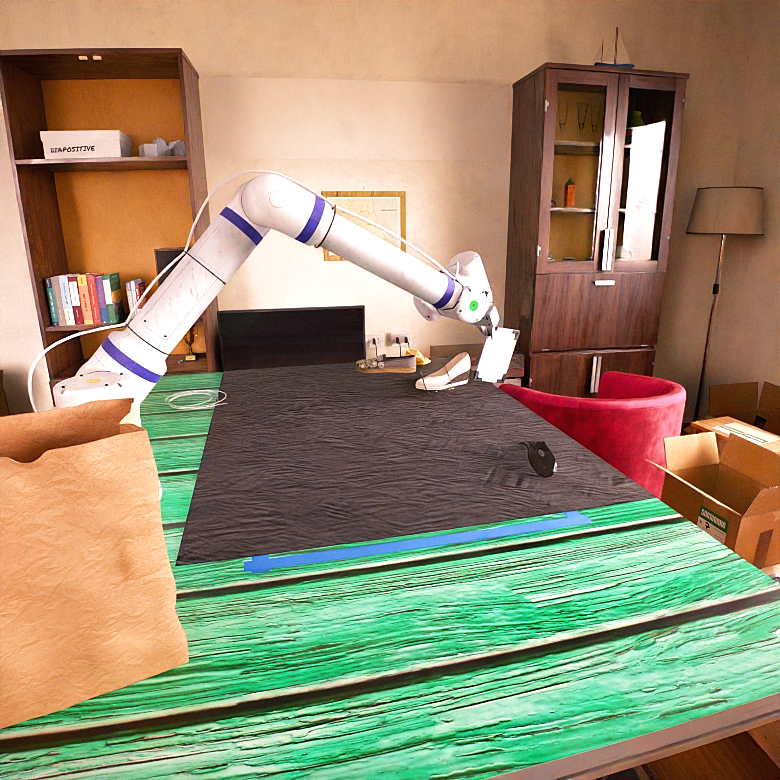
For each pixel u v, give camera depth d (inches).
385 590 35.06
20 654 24.02
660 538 40.32
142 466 25.15
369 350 120.66
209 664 28.92
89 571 25.04
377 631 31.43
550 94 95.42
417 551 39.30
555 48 108.55
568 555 38.51
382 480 50.28
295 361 107.20
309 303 115.35
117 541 25.41
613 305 109.72
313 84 103.03
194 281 49.51
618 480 49.64
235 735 24.68
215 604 33.72
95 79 95.57
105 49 81.37
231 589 35.17
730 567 36.56
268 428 63.42
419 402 72.26
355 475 51.33
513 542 40.25
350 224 49.95
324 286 114.85
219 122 102.14
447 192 113.51
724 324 130.39
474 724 25.25
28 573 23.61
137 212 103.59
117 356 48.04
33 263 90.05
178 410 70.03
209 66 98.99
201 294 50.21
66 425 28.38
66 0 91.61
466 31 104.80
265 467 53.15
